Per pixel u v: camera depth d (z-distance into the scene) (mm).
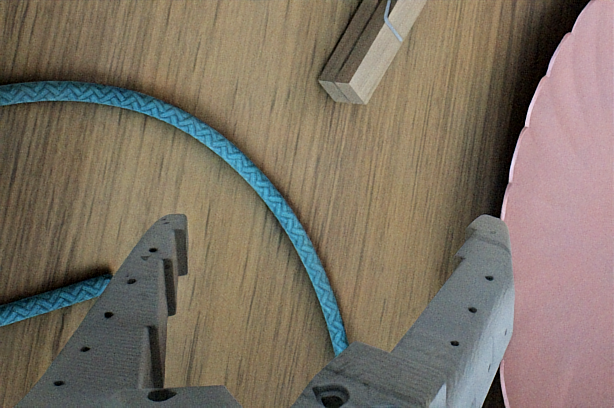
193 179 445
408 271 515
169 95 437
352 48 480
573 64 563
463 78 532
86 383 280
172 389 263
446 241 529
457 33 529
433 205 523
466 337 293
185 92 441
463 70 532
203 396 261
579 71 571
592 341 591
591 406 591
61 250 412
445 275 529
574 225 579
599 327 594
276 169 469
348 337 495
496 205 548
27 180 403
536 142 550
